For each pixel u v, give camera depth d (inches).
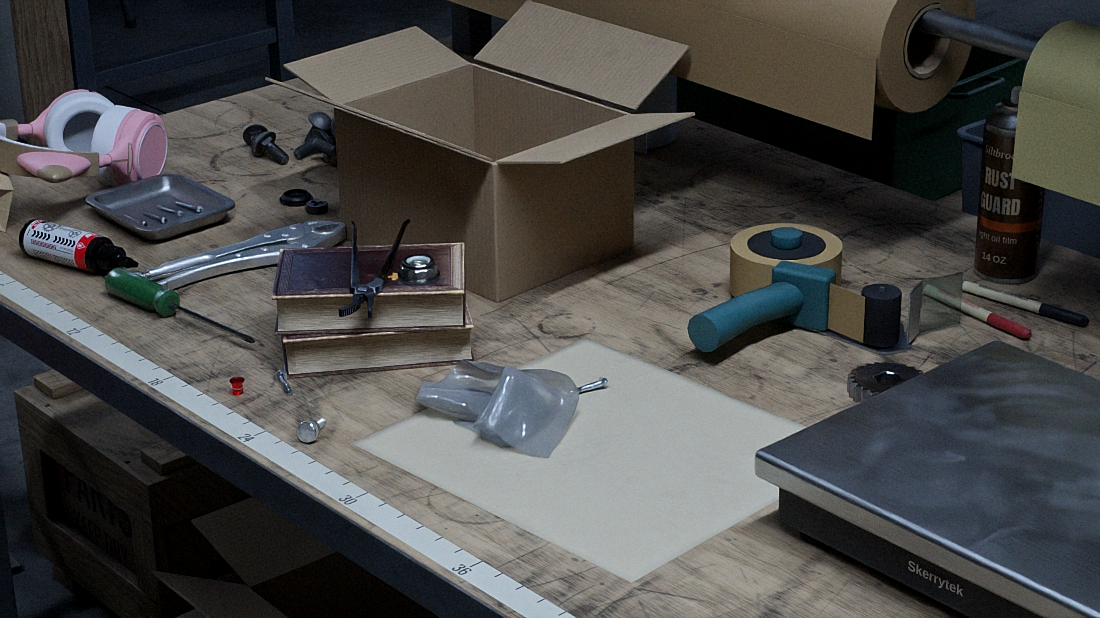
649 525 71.13
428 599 69.44
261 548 104.52
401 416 78.44
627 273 89.65
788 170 99.93
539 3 96.83
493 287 87.07
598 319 85.64
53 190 99.25
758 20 88.21
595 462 75.06
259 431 77.54
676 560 69.14
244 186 99.29
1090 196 78.86
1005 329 83.72
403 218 90.01
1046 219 101.66
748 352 82.72
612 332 84.53
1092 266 89.47
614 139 84.33
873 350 82.47
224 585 100.62
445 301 81.12
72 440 127.96
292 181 99.76
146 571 125.08
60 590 135.04
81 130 101.10
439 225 88.40
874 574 68.18
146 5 248.62
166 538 124.68
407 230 90.06
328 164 101.66
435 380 81.02
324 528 73.22
